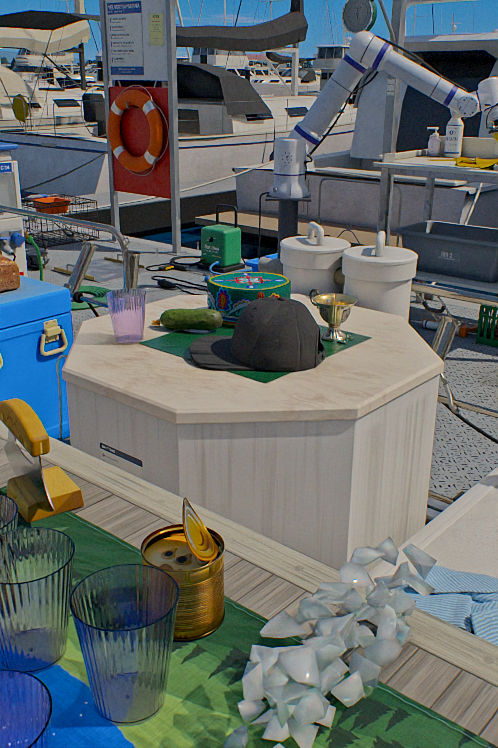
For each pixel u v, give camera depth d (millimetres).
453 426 3150
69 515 924
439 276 4262
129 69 5981
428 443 1616
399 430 1500
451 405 2068
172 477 1384
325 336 1672
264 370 1499
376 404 1393
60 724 628
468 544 1471
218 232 5518
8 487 951
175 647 711
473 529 1519
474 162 4112
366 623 748
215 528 901
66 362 1540
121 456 1467
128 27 5874
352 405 1349
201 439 1350
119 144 6172
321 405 1347
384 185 4253
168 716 636
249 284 1760
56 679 673
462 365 3821
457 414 2107
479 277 4155
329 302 1695
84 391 1491
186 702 650
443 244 4219
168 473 1388
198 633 719
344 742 612
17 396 2800
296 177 3951
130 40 5896
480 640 726
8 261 2776
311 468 1387
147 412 1374
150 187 6171
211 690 663
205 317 1696
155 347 1621
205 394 1389
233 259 5623
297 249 2032
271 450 1368
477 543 1474
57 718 634
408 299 1983
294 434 1361
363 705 648
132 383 1436
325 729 624
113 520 915
